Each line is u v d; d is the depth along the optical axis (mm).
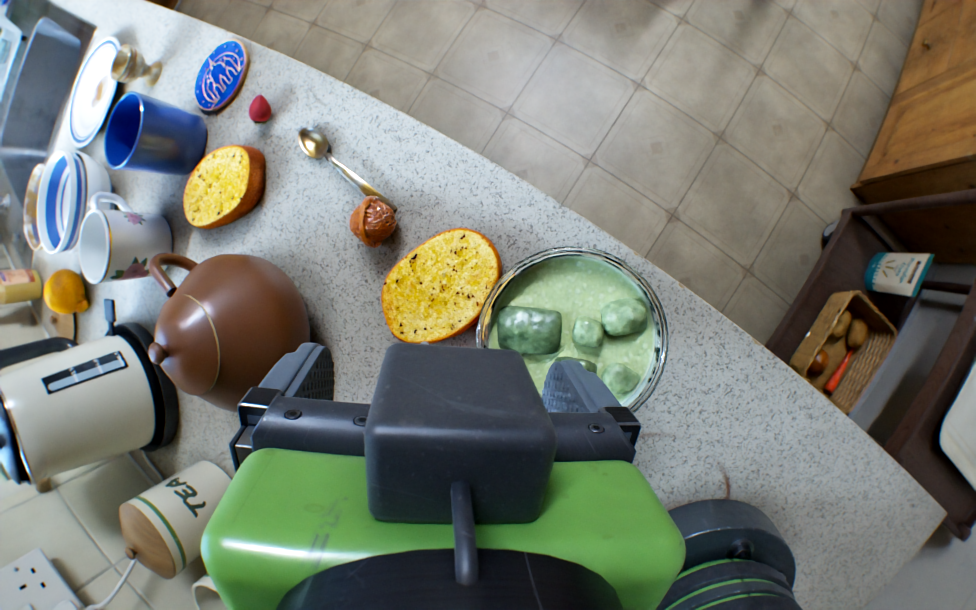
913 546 289
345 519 63
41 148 600
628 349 205
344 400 368
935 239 816
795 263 1083
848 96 958
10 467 215
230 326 262
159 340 242
